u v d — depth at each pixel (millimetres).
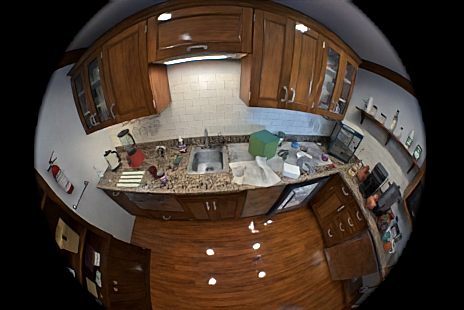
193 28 352
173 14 246
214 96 947
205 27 360
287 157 1127
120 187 751
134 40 286
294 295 555
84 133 525
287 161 1081
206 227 1381
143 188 786
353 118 1011
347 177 884
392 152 392
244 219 1488
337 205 965
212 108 1022
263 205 1204
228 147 1230
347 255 518
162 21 260
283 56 500
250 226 1406
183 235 1258
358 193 700
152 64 480
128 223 1105
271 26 362
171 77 770
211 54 514
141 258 752
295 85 633
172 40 378
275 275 850
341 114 799
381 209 363
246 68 646
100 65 269
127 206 1041
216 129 1177
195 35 387
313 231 1231
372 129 700
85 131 532
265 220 1465
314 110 769
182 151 1115
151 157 1085
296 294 559
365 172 722
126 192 811
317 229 1240
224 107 1030
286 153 1102
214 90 910
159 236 1183
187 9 242
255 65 546
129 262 543
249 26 368
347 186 846
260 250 1139
